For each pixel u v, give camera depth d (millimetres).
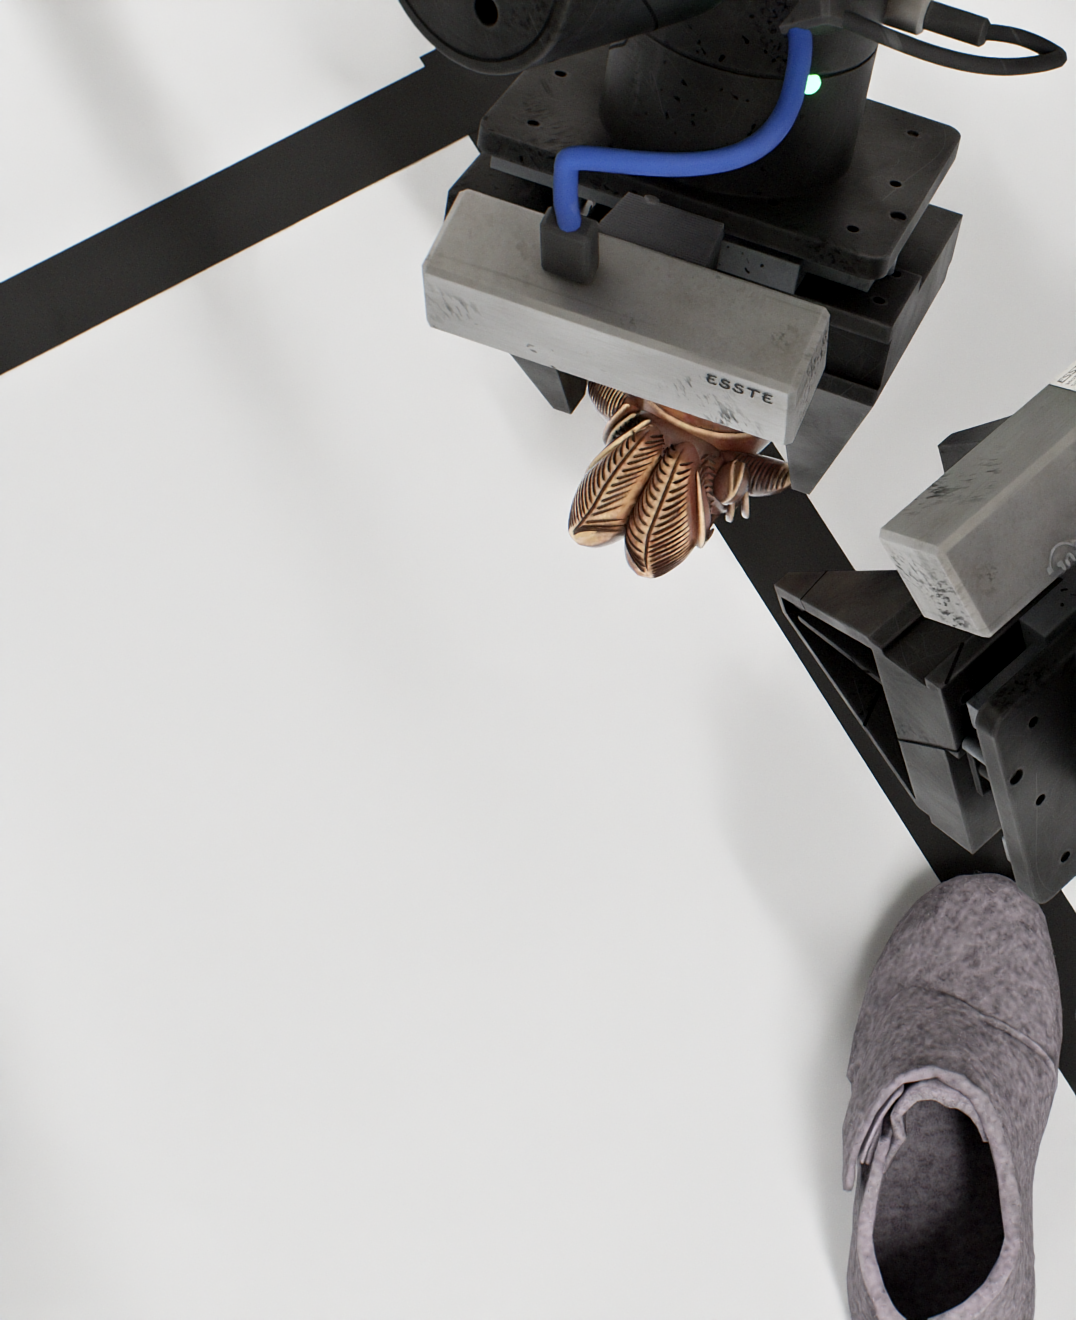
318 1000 936
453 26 731
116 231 1018
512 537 985
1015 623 759
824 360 799
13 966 938
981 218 1023
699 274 784
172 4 1046
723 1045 933
